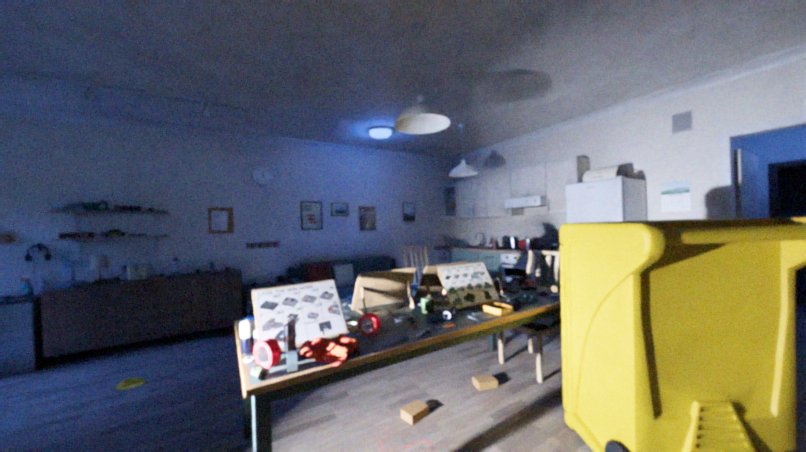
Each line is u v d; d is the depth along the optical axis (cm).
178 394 242.4
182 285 353.3
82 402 235.4
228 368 286.1
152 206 374.3
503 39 228.5
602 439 161.1
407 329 165.1
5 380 276.9
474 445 175.3
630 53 253.5
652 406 137.7
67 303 303.8
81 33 206.1
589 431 170.4
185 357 315.3
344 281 454.6
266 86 289.6
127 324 327.3
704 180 306.7
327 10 192.2
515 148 501.4
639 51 251.0
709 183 303.7
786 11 207.7
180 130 387.7
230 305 378.7
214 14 192.4
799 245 131.3
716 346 138.9
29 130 321.6
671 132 328.0
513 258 437.7
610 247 145.2
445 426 192.8
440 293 245.6
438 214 612.0
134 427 202.3
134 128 365.5
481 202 526.8
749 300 138.3
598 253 156.5
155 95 294.4
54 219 330.1
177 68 253.2
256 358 125.6
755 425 137.5
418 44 211.2
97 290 315.4
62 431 200.7
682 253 138.1
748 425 137.5
